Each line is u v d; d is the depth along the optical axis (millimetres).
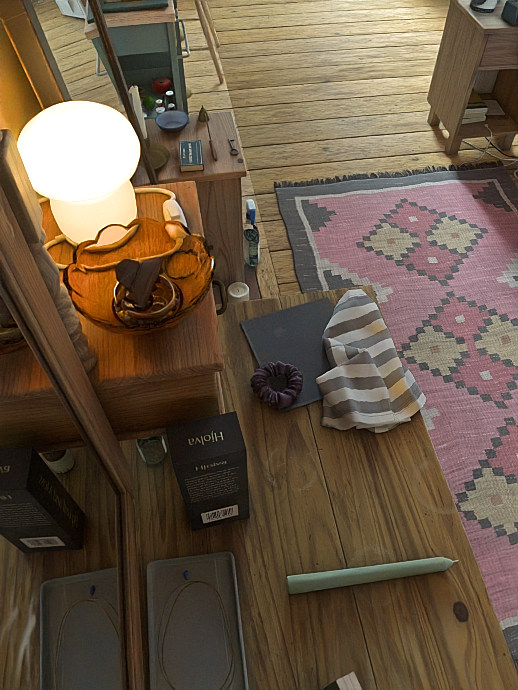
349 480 779
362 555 718
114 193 602
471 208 2223
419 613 675
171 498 762
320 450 806
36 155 537
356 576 683
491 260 2049
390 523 743
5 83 735
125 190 617
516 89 2357
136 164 585
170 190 714
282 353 904
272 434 821
